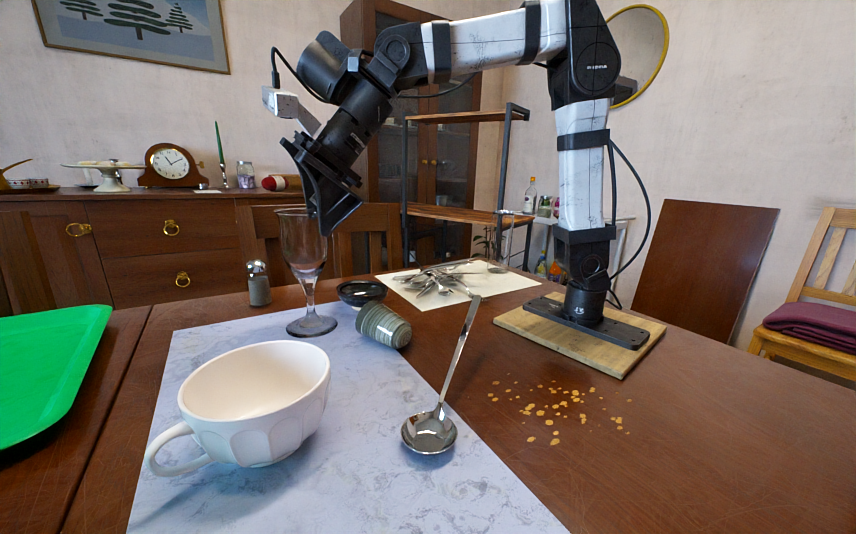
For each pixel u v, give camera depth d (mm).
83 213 1383
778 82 1507
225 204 1643
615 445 331
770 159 1563
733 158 1674
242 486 273
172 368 423
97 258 1445
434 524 250
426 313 613
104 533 237
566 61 440
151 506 255
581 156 467
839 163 1392
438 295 701
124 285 1520
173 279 1613
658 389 420
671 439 341
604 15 2098
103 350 459
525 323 562
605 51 409
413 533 243
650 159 1993
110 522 244
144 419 341
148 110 1737
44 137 1572
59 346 459
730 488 290
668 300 1923
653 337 530
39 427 299
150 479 276
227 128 1937
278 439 266
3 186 1373
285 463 296
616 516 262
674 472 303
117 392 386
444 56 414
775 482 297
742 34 1583
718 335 1733
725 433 352
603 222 495
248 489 271
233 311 592
